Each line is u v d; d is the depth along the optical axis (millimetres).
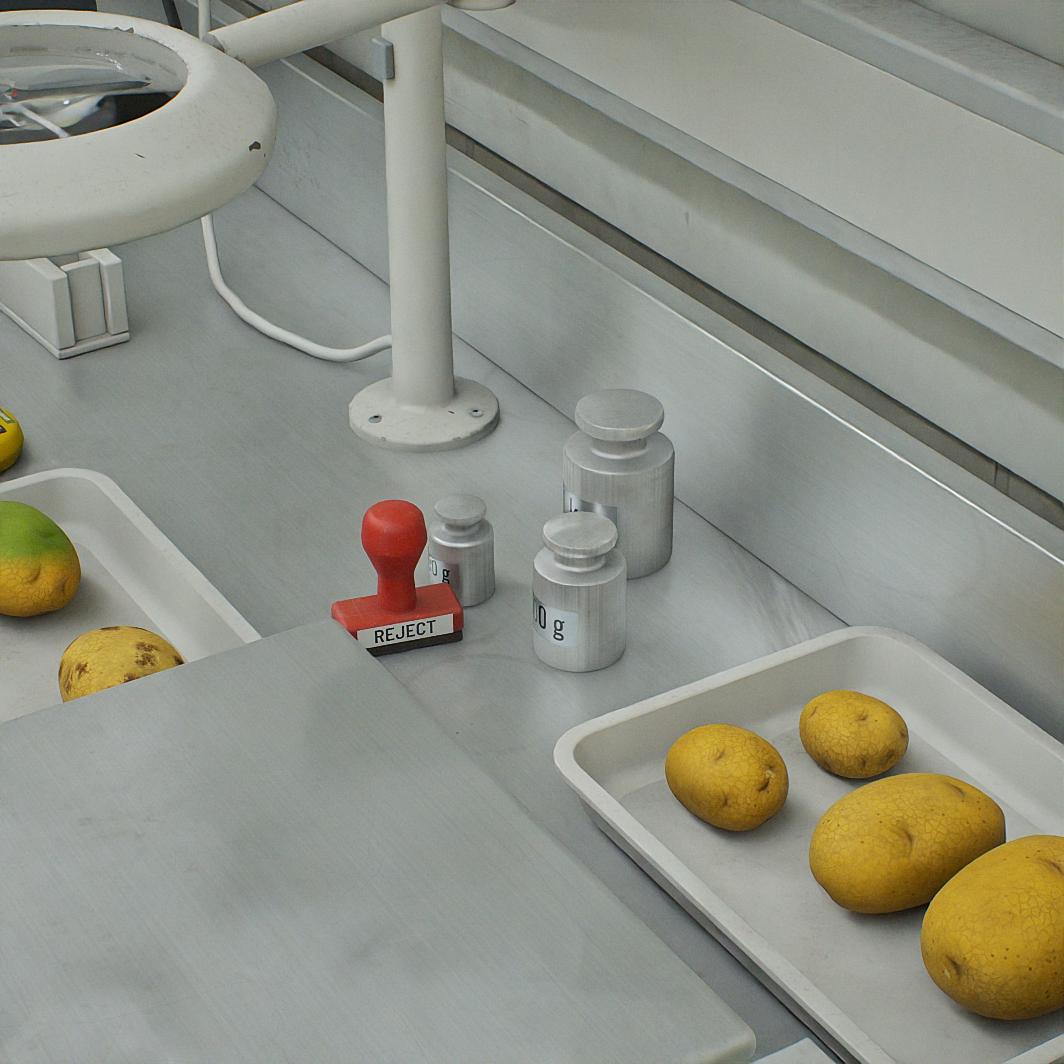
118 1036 734
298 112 1464
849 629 1046
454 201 1320
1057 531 979
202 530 1181
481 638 1097
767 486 1128
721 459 1157
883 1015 876
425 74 1172
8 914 784
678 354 1164
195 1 1560
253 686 895
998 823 921
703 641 1094
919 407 1066
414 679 1069
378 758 856
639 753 998
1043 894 849
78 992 751
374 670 903
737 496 1154
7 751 861
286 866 804
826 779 999
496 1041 731
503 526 1183
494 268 1302
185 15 1573
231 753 859
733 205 1147
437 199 1208
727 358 1128
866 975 895
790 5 1007
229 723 875
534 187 1318
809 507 1103
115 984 754
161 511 1198
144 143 814
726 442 1149
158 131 820
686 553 1160
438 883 796
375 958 764
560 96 1257
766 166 1051
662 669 1074
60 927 778
